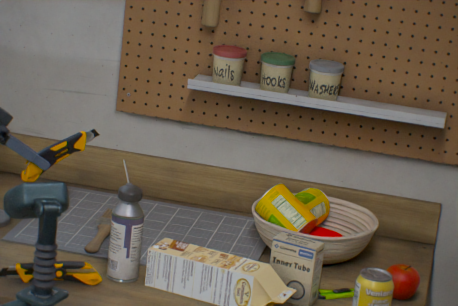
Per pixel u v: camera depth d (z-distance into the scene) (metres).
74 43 2.908
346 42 2.766
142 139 2.937
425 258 2.766
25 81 2.955
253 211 2.688
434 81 2.752
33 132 2.984
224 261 2.434
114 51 2.895
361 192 2.848
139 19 2.841
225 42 2.817
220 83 2.761
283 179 2.874
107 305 2.371
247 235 2.771
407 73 2.758
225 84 2.738
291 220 2.626
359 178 2.864
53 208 1.963
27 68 2.946
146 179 2.935
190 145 2.919
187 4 2.811
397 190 2.854
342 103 2.700
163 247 2.467
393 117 2.687
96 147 2.947
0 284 2.408
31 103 2.966
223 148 2.906
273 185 2.881
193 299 2.437
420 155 2.800
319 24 2.767
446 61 2.736
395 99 2.778
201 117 2.872
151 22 2.837
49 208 1.960
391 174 2.847
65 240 2.635
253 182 2.888
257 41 2.803
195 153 2.922
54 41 2.916
